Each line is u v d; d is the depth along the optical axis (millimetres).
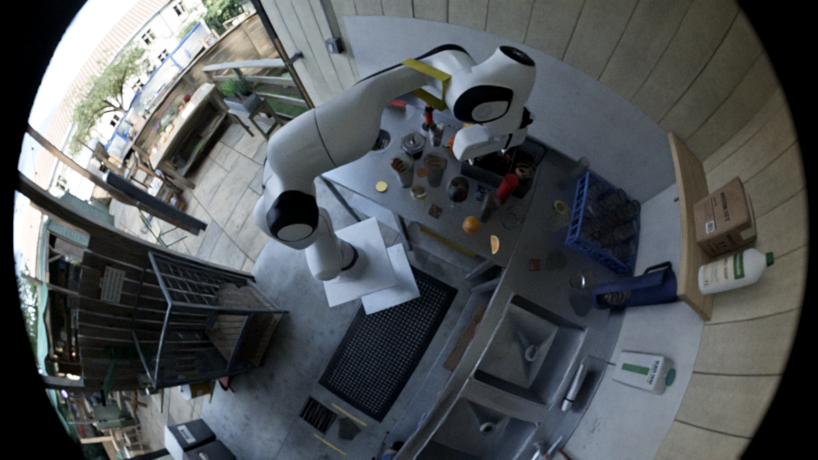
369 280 999
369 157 1060
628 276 711
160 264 864
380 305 1702
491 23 546
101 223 395
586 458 364
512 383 904
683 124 339
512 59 274
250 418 1410
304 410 1481
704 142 294
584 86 553
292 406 1471
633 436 264
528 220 906
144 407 1223
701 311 228
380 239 1052
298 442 1346
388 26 728
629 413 344
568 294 795
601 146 712
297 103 1948
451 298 1690
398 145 1069
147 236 2243
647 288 531
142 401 1261
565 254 847
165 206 1449
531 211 917
